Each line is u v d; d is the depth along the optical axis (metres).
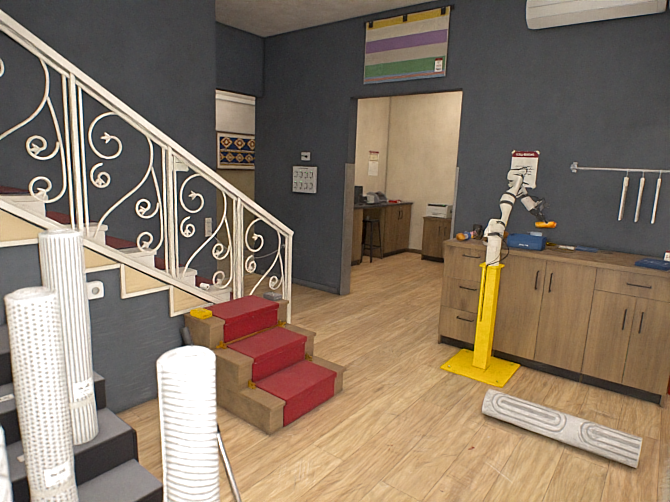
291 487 1.973
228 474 1.570
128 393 2.533
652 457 2.251
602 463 2.198
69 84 2.124
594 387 3.012
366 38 4.389
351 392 2.848
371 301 4.837
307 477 2.042
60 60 2.058
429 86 4.059
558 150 3.455
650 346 2.746
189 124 3.886
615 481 2.065
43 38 2.901
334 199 4.917
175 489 1.191
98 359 2.363
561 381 3.090
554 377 3.150
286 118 5.216
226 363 2.520
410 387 2.942
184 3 3.674
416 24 4.041
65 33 3.001
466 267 3.455
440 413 2.633
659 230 3.105
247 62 5.145
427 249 7.105
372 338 3.778
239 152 7.038
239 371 2.465
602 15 3.043
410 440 2.356
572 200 3.437
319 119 4.910
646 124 3.075
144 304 2.538
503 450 2.291
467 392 2.898
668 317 2.669
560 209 3.500
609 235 3.307
